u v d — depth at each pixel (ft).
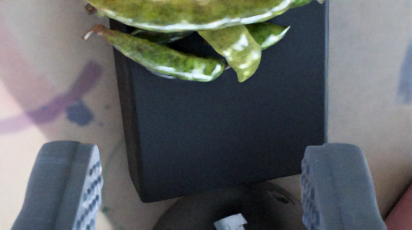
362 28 1.121
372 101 1.186
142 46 0.885
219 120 1.017
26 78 1.013
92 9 0.878
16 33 0.982
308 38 0.999
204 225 1.088
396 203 1.295
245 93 1.010
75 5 0.987
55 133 1.061
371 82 1.169
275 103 1.029
